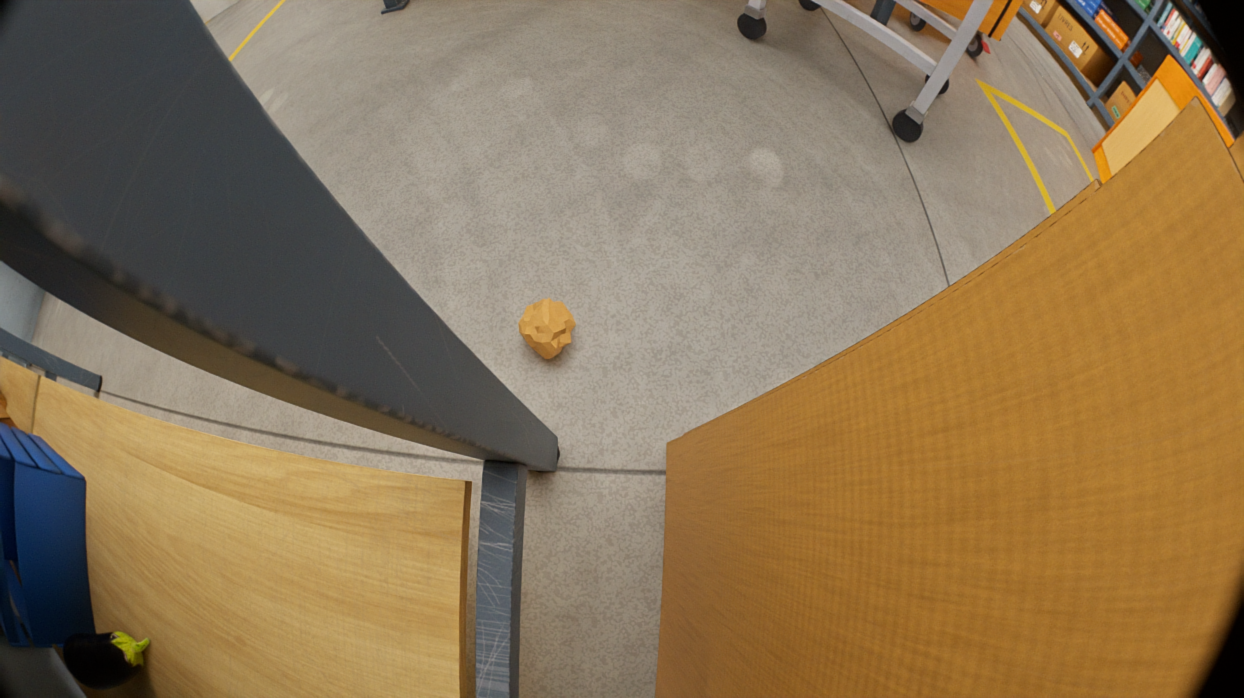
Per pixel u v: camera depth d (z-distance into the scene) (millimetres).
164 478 302
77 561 227
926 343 121
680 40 790
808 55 783
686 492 414
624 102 717
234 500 298
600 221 629
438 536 293
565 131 695
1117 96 677
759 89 731
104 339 618
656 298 587
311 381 82
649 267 602
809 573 177
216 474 306
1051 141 758
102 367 591
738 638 239
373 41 865
